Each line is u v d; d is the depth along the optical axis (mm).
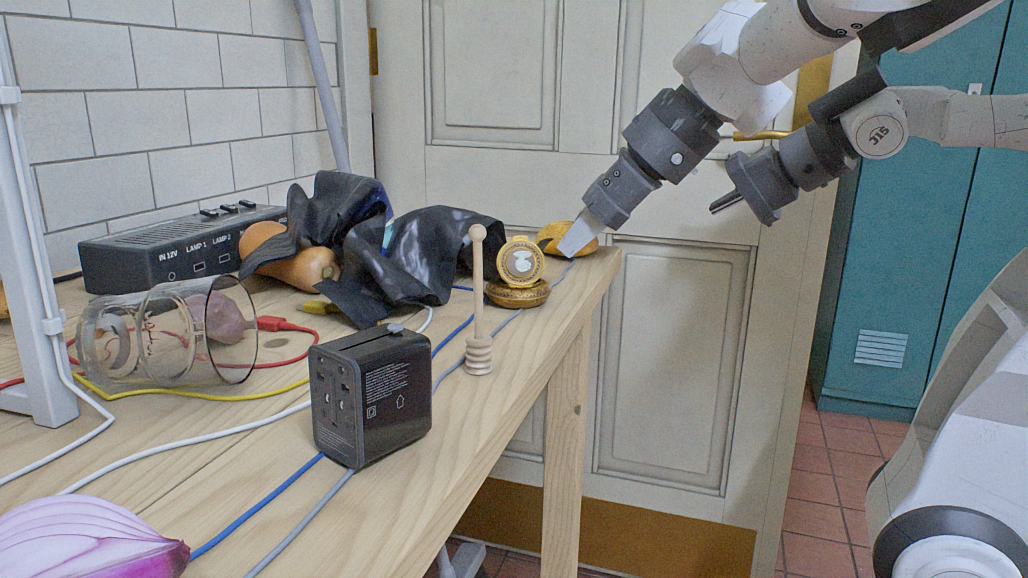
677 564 1468
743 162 1000
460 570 1386
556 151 1295
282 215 794
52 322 389
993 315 694
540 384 522
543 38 1249
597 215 742
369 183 653
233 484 355
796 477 1932
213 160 974
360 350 360
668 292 1310
